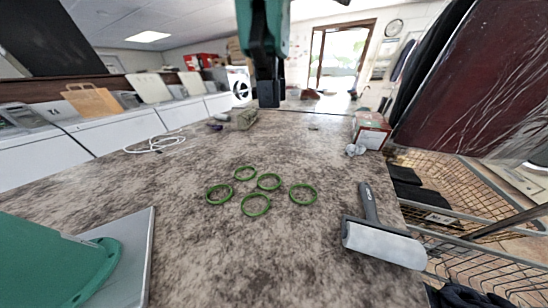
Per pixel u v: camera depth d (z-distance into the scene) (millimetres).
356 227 212
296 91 1663
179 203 323
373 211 257
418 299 167
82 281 173
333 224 263
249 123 733
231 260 218
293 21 2771
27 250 135
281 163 448
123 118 1229
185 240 247
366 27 2477
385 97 2870
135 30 2667
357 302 169
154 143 618
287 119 849
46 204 333
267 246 235
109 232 250
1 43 914
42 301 145
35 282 137
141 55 4333
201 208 309
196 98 1848
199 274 202
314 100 1350
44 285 143
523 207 477
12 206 331
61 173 454
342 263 207
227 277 198
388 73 2688
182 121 1746
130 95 1422
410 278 186
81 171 459
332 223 265
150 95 1738
